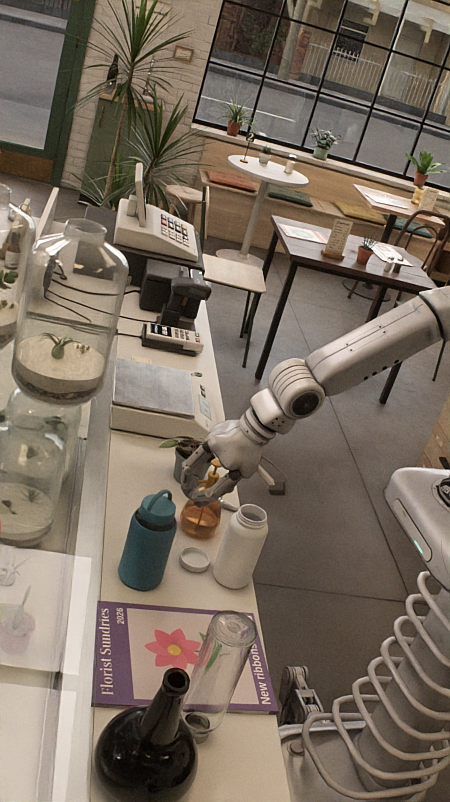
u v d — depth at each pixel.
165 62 6.032
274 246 4.511
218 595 1.375
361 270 3.986
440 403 4.667
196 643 1.248
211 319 4.820
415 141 6.752
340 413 4.181
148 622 1.259
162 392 1.805
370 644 2.680
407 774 1.687
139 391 1.780
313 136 6.581
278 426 1.197
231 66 6.290
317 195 6.685
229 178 6.215
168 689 0.909
